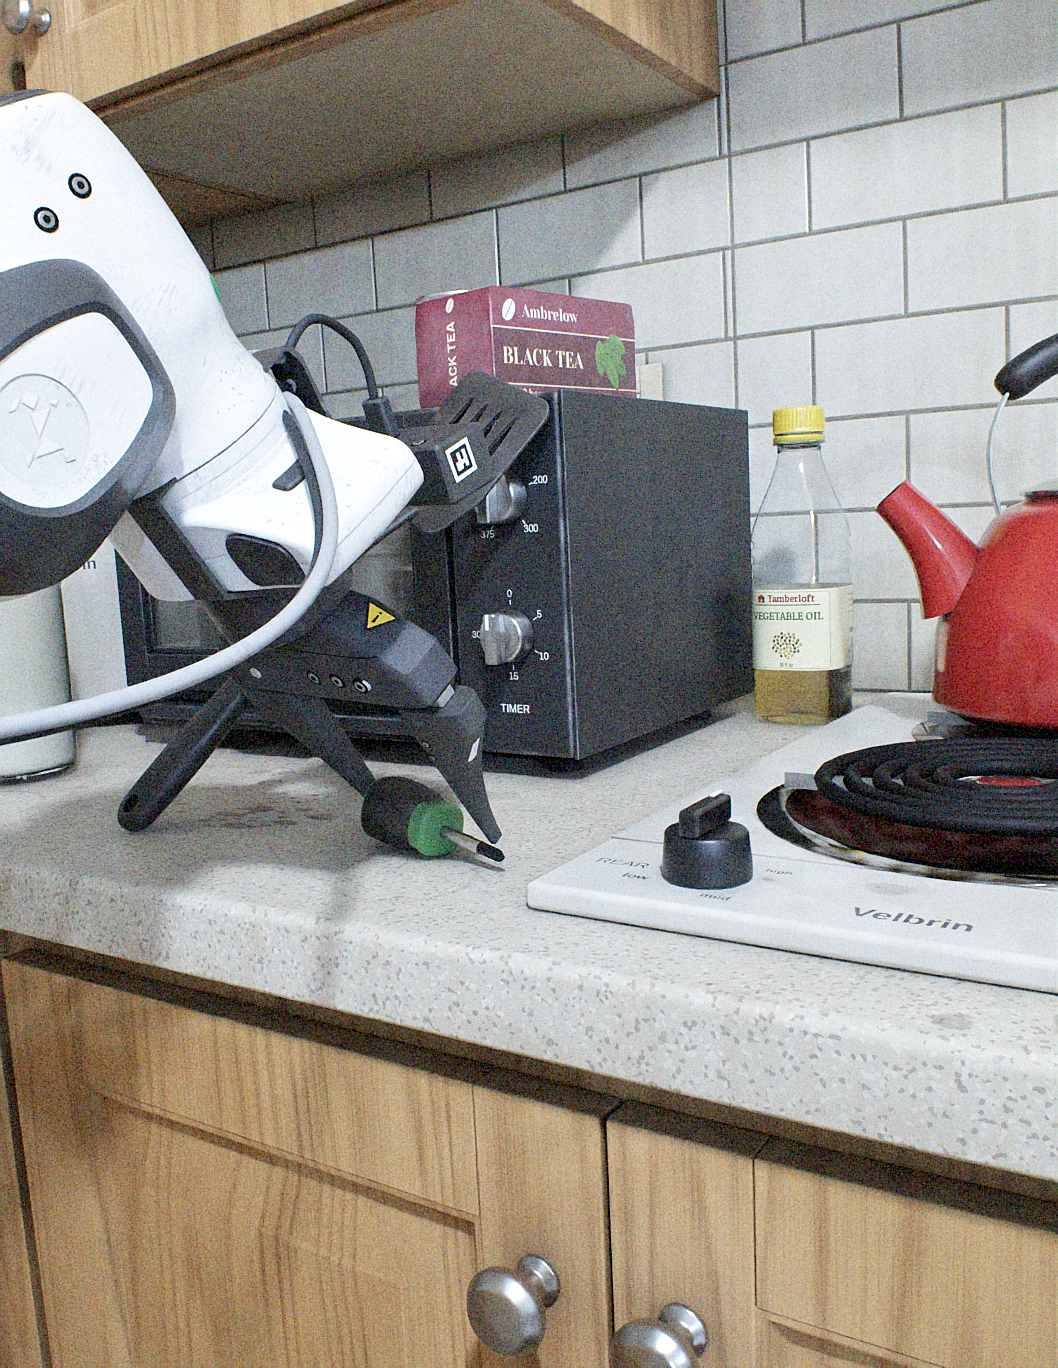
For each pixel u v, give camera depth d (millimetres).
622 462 736
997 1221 368
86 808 720
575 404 687
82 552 375
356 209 1220
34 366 350
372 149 1096
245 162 1114
